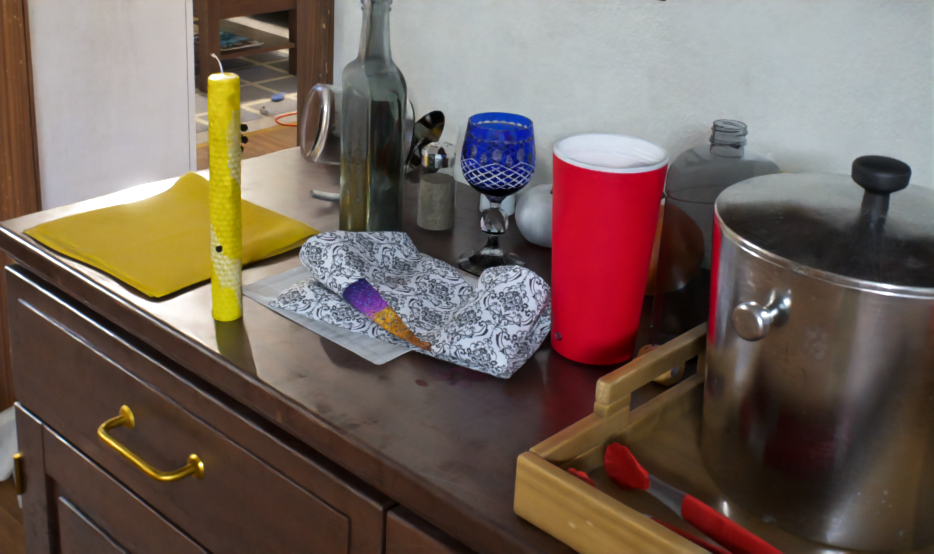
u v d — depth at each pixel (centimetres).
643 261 87.8
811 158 99.5
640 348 93.2
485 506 72.6
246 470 88.9
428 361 89.7
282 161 132.2
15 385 116.1
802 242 66.3
